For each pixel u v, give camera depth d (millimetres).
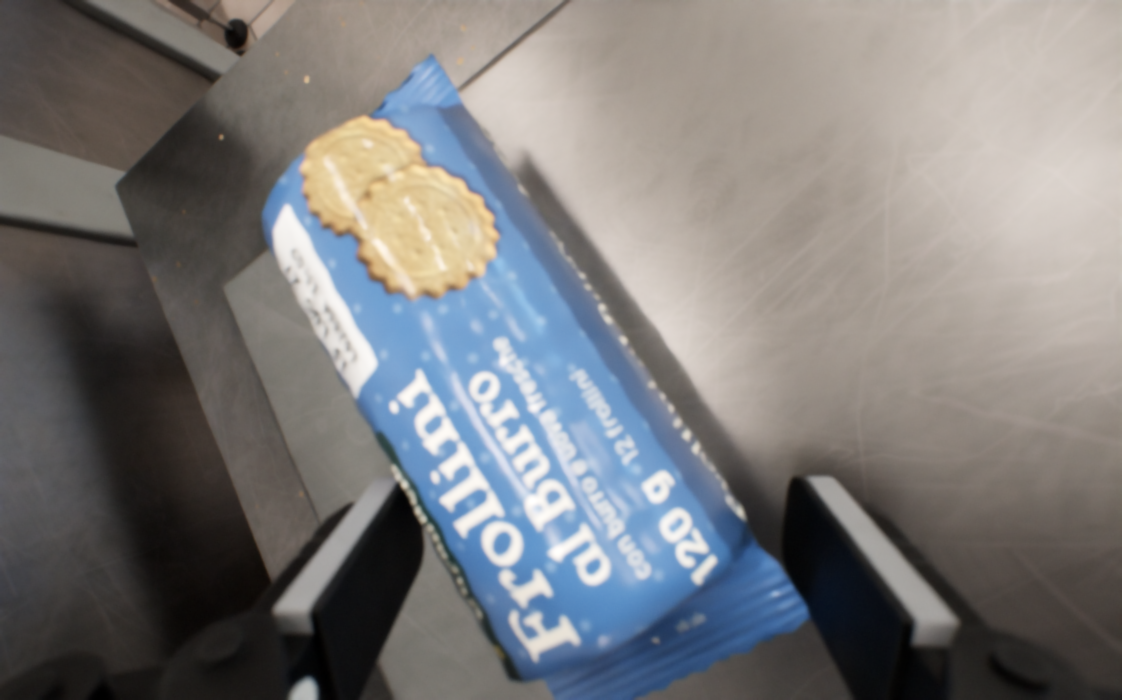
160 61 517
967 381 107
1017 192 104
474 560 83
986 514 106
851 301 114
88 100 418
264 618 65
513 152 140
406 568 97
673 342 127
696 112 124
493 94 142
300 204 91
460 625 148
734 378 122
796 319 118
